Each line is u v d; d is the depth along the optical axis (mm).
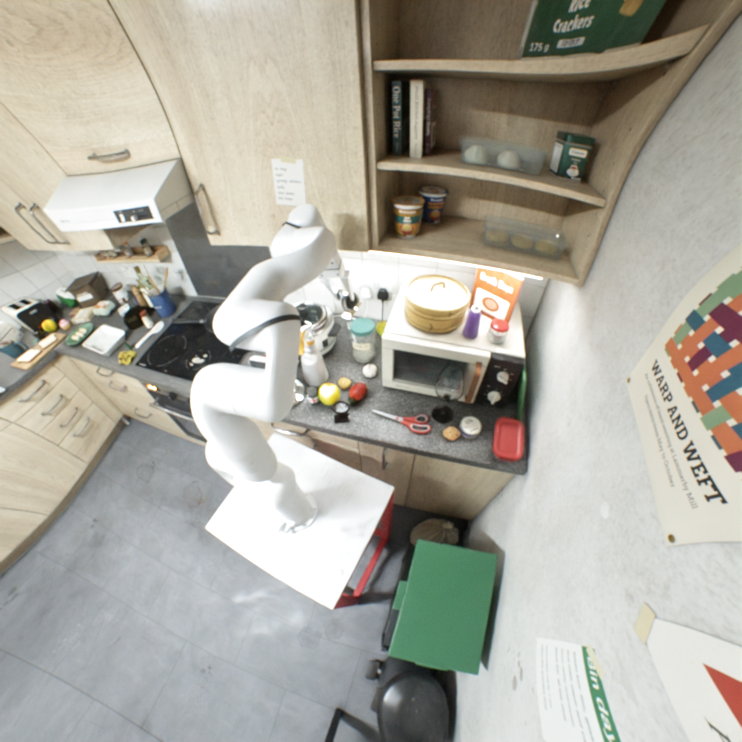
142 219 722
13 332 1490
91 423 1773
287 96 538
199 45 489
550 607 510
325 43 446
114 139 683
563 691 392
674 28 422
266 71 501
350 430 1050
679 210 352
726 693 233
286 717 1045
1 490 1311
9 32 580
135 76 557
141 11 481
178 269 1513
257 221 827
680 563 271
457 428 1039
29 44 582
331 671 1166
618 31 421
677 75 385
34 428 1401
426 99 591
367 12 414
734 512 236
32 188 899
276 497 657
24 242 1172
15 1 541
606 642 340
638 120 441
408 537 1617
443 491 1316
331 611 1367
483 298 979
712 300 287
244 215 819
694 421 291
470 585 815
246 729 1025
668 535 291
